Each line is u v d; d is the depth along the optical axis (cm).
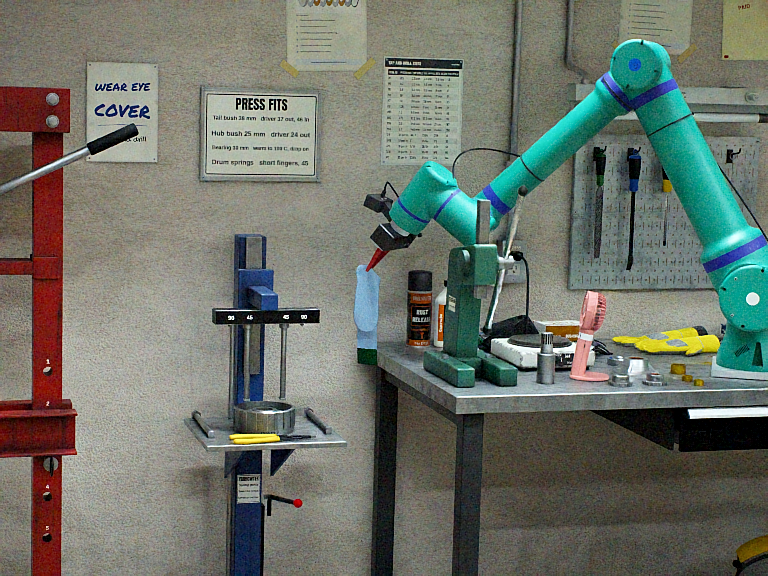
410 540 456.0
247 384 401.4
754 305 383.9
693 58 461.1
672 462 475.5
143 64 418.2
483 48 443.6
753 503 484.7
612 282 460.9
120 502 431.8
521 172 414.7
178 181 425.3
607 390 382.6
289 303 437.7
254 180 429.6
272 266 435.1
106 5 414.6
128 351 427.3
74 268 420.7
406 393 450.1
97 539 431.4
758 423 394.0
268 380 438.8
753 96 445.5
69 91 374.0
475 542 378.6
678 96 389.2
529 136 450.5
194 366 432.7
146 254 425.4
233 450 386.7
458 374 379.7
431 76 440.3
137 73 418.1
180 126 423.6
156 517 435.0
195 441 435.3
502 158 449.2
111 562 433.2
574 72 451.8
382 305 445.0
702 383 391.6
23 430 385.3
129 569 434.8
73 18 412.7
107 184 420.3
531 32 446.8
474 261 381.8
